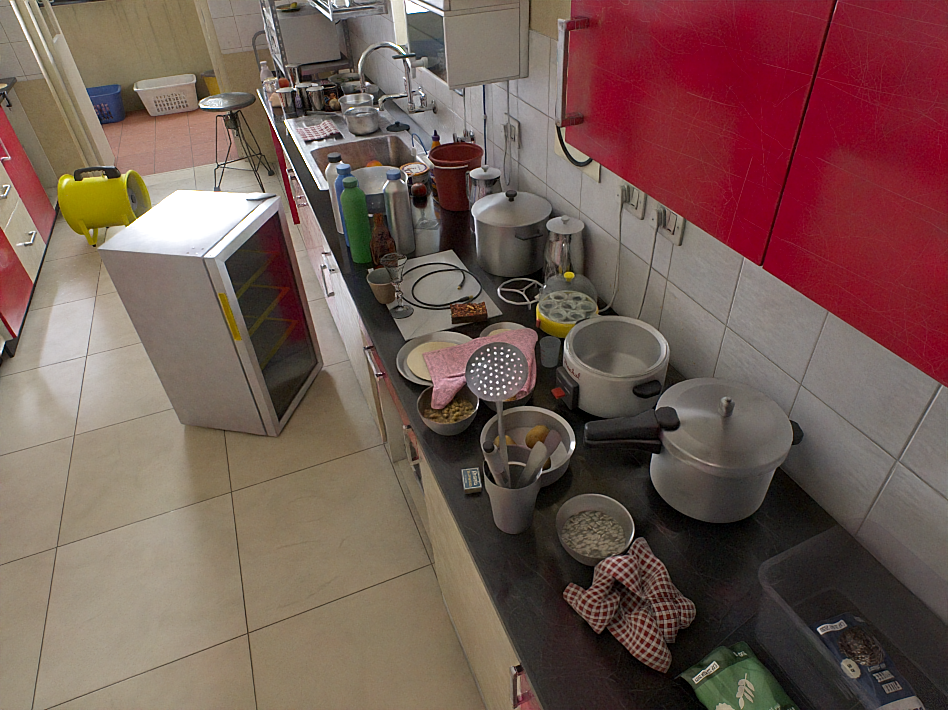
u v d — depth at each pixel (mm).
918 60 468
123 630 1926
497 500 1059
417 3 1747
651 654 917
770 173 630
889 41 484
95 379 2911
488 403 1346
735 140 662
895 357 921
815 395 1087
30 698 1776
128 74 6141
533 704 1050
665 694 901
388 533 2163
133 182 4039
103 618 1960
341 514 2236
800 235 616
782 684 904
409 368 1513
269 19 3720
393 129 2882
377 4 2864
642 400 1290
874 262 548
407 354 1555
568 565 1073
